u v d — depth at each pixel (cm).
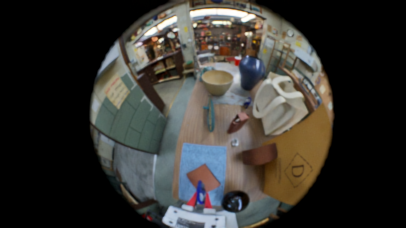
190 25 75.6
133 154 79.4
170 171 76.3
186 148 27.7
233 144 27.6
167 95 163.7
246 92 44.9
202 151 26.9
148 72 157.1
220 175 21.5
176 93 164.1
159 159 84.7
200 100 42.0
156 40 197.8
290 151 10.6
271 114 26.6
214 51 370.6
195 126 33.4
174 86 183.3
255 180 18.5
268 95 28.5
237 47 315.4
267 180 15.8
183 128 33.0
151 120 83.6
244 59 29.4
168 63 154.0
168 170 76.8
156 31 109.8
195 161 24.8
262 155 14.6
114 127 22.1
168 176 71.2
